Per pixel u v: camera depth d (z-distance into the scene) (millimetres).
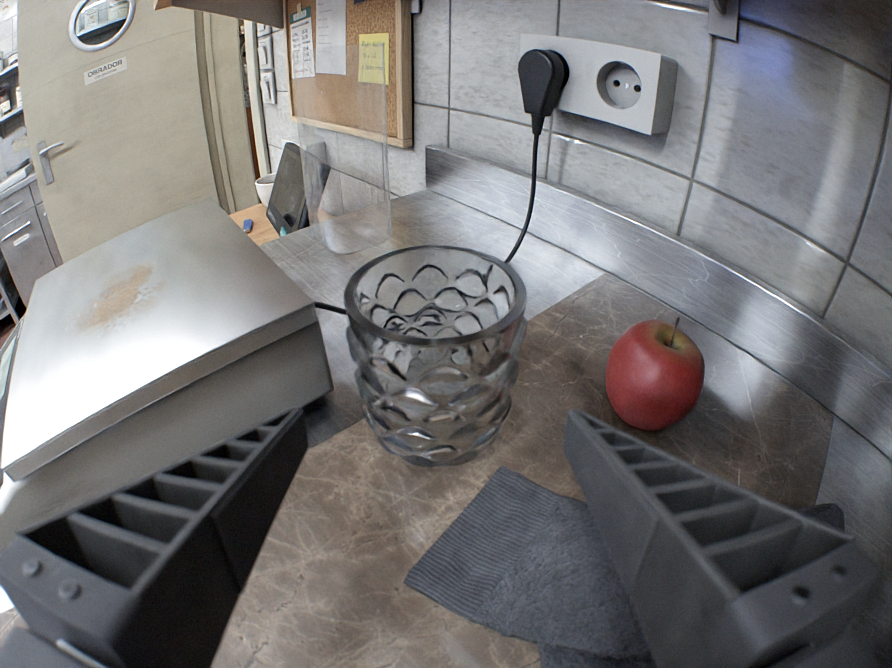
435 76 452
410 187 590
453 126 471
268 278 223
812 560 54
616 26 265
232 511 81
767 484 194
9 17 881
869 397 198
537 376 272
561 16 296
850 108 148
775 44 172
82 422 139
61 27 746
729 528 72
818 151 188
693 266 306
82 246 1345
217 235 271
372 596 163
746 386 260
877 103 126
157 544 58
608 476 102
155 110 1288
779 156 217
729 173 258
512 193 429
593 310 330
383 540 186
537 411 250
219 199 1760
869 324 197
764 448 216
